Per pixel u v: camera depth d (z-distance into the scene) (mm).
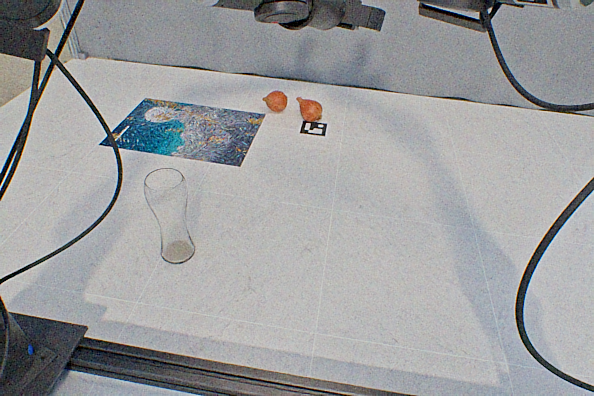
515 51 975
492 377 499
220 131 891
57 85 1015
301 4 417
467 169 832
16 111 912
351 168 814
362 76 1080
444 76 1041
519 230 702
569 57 966
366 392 448
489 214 730
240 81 1082
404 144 891
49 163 776
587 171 849
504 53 978
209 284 585
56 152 804
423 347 526
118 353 469
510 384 493
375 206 731
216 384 446
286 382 453
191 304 558
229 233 663
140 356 467
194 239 649
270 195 740
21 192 710
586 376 506
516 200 764
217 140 864
